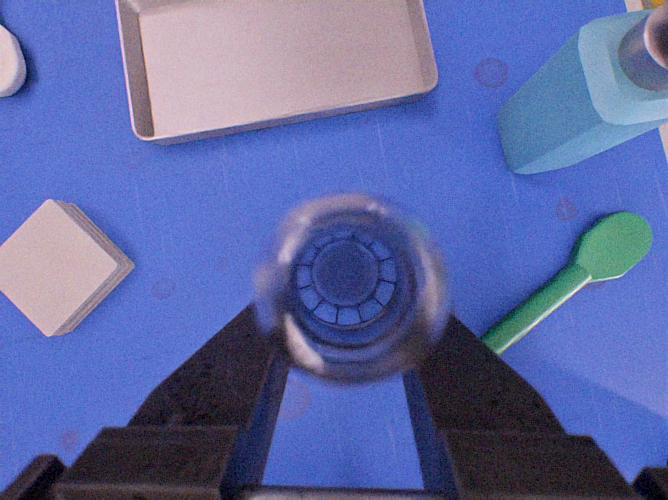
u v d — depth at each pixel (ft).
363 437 0.641
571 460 0.191
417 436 0.289
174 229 0.676
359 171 0.683
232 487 0.202
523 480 0.181
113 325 0.662
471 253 0.668
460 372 0.284
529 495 0.174
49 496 0.210
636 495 0.173
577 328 0.655
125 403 0.649
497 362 0.295
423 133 0.689
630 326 0.654
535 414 0.243
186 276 0.669
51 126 0.696
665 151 0.689
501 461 0.191
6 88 0.667
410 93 0.635
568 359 0.650
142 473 0.189
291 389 0.649
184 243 0.674
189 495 0.183
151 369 0.654
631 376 0.647
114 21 0.714
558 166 0.640
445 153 0.685
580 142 0.499
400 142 0.688
